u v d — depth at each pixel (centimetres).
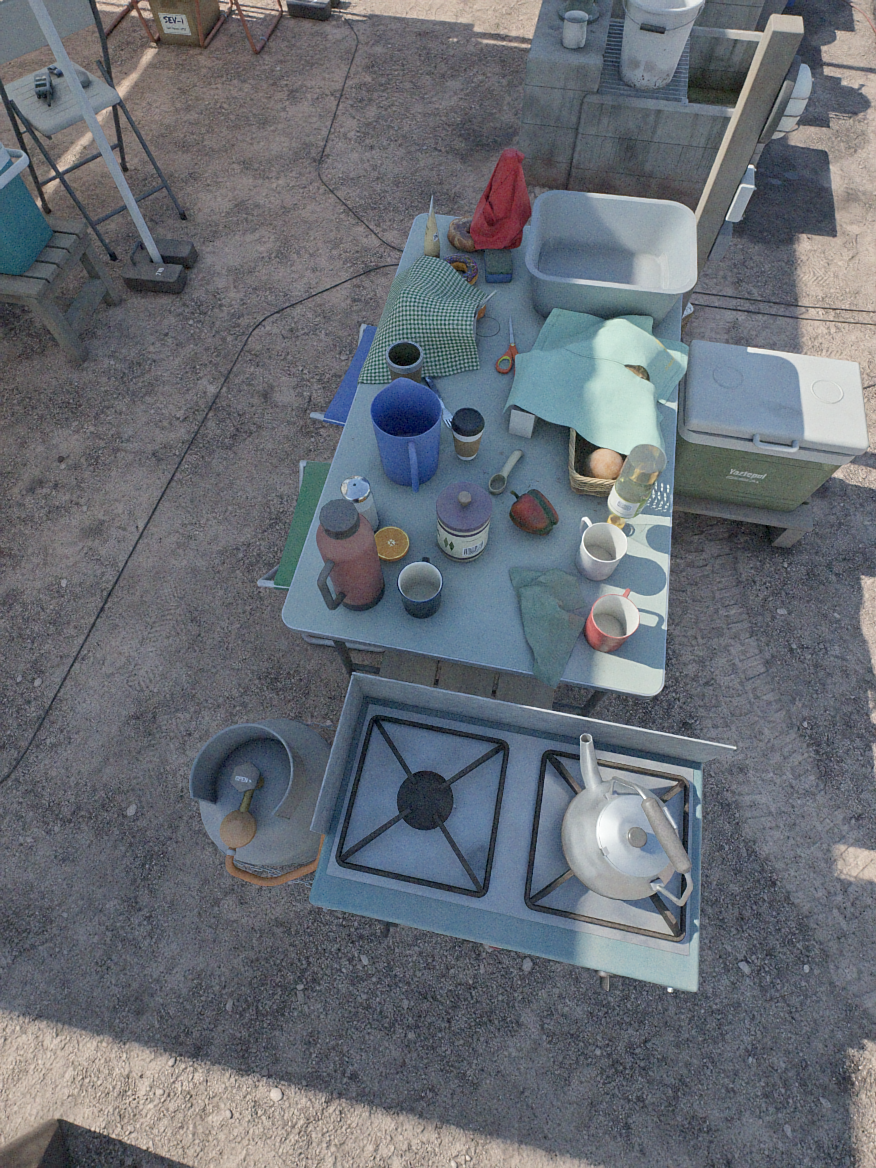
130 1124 136.5
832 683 178.8
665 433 130.7
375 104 306.6
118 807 165.0
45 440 217.8
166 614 188.9
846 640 184.5
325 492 124.6
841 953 149.8
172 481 210.1
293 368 231.7
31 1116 137.1
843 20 339.8
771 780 167.2
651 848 81.5
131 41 333.2
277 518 203.6
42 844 161.1
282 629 186.7
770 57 124.7
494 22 340.3
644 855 81.1
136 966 149.3
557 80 237.5
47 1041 143.0
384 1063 141.0
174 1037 143.2
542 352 130.3
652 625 112.0
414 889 94.9
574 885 95.0
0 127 299.4
